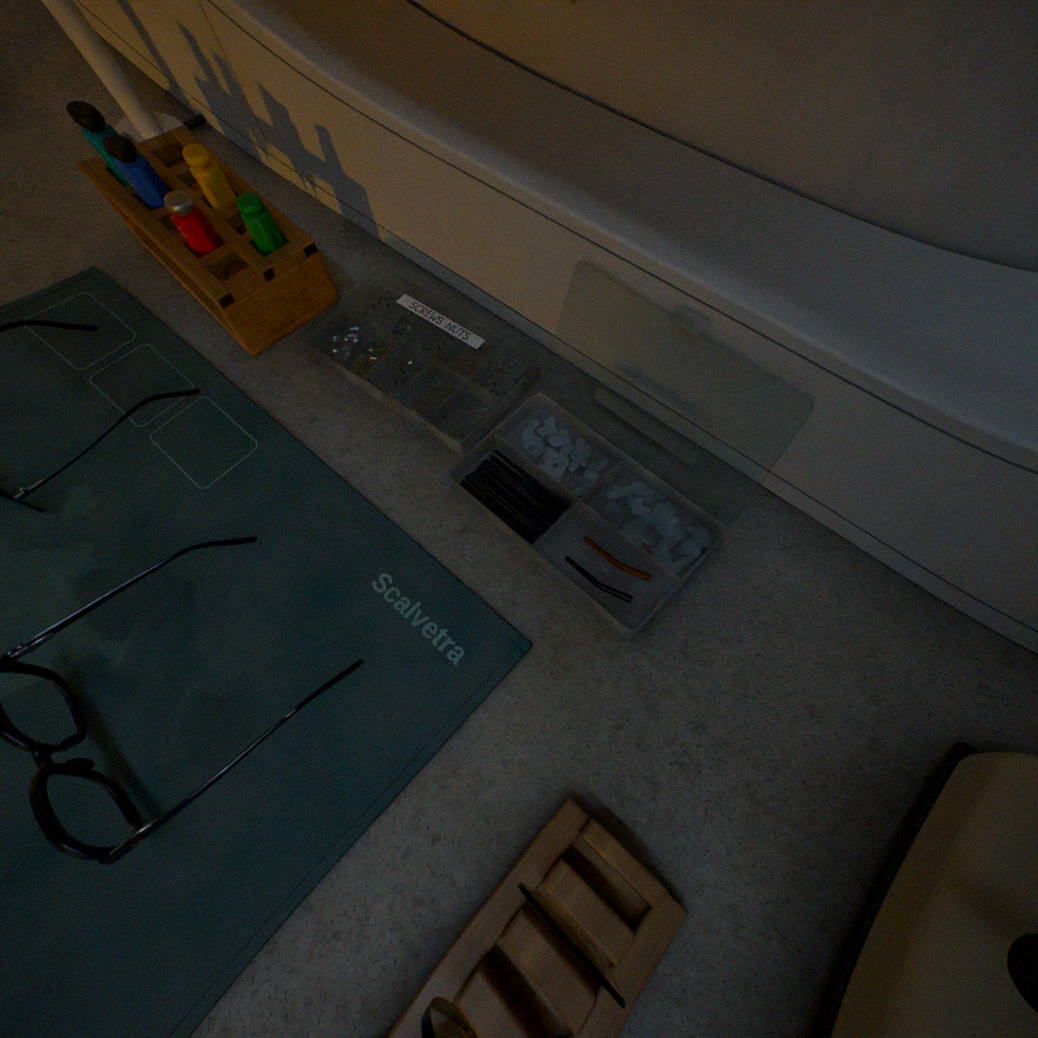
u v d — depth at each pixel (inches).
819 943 12.44
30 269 22.65
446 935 12.78
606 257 14.99
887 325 12.60
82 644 16.06
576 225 14.93
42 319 21.44
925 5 11.90
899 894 11.79
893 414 12.42
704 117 15.05
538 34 16.79
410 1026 11.70
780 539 16.34
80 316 21.48
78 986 13.00
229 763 13.12
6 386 20.15
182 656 15.74
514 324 20.14
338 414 19.13
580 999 11.13
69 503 18.06
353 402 19.31
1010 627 14.49
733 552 16.25
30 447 19.04
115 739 14.91
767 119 14.13
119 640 16.04
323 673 15.31
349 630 15.78
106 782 14.22
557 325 18.47
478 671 15.10
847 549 16.10
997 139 12.22
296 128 21.18
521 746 14.36
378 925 12.94
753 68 13.74
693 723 14.37
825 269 13.42
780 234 13.99
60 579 16.95
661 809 13.59
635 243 14.15
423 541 16.95
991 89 11.96
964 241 13.30
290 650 15.64
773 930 12.53
